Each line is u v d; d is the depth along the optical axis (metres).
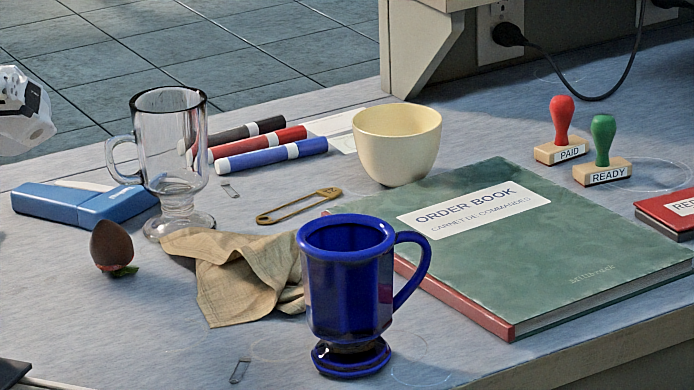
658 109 1.871
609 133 1.663
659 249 1.502
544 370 1.375
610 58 2.035
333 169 1.749
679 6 2.069
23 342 1.426
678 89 1.927
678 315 1.438
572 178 1.702
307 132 1.849
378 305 1.320
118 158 1.801
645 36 2.107
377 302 1.318
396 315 1.444
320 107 1.920
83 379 1.364
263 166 1.764
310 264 1.307
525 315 1.396
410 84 1.902
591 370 1.405
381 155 1.660
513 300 1.422
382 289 1.320
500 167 1.690
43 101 1.475
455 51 1.975
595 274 1.461
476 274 1.470
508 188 1.640
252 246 1.478
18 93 1.402
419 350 1.386
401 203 1.617
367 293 1.310
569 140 1.753
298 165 1.763
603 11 2.074
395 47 1.912
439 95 1.941
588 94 1.924
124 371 1.373
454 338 1.402
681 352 1.496
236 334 1.424
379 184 1.708
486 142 1.801
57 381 1.362
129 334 1.432
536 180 1.656
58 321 1.459
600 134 1.663
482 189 1.641
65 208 1.636
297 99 1.947
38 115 1.448
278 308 1.453
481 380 1.342
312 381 1.346
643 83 1.950
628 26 2.104
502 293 1.435
